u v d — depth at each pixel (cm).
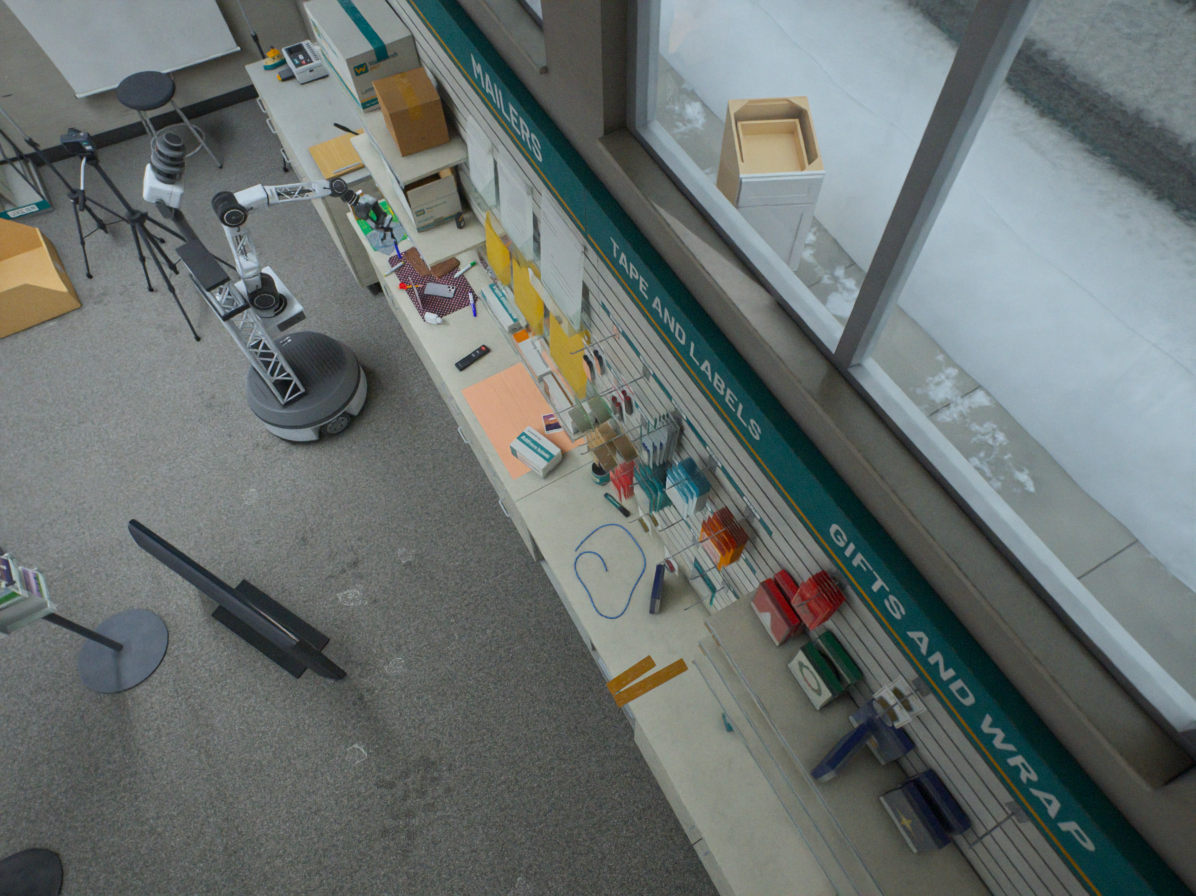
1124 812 138.2
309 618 403.2
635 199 200.1
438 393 468.2
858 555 168.8
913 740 195.5
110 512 433.7
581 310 283.9
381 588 410.2
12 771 372.8
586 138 210.7
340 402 437.5
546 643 394.8
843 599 189.4
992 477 436.2
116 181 555.5
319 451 450.1
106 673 389.7
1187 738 126.6
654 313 209.5
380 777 366.6
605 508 336.3
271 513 431.9
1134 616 398.3
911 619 161.1
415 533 424.7
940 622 154.7
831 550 179.4
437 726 376.8
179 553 348.6
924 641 160.6
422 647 395.0
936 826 186.4
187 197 547.9
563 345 307.6
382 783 365.3
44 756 375.1
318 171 437.2
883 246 134.8
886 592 165.3
